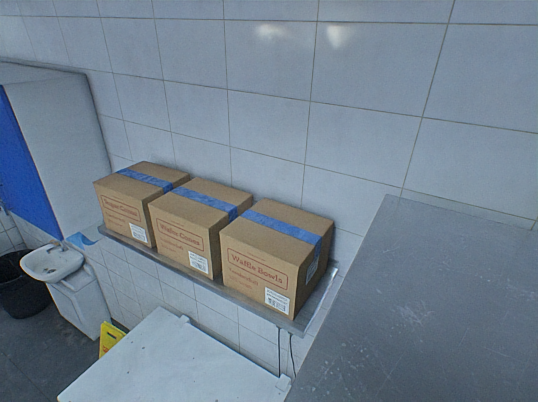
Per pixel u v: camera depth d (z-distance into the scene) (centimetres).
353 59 75.5
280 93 89.7
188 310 180.9
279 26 81.5
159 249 110.5
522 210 70.6
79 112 135.7
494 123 66.4
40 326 263.8
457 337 43.1
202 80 102.5
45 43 140.0
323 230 90.2
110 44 118.1
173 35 100.8
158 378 144.8
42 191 131.2
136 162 143.1
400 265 56.0
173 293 181.5
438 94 69.5
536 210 69.2
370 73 74.9
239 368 149.8
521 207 70.5
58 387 220.3
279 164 100.9
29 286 258.5
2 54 165.0
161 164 133.8
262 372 148.4
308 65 81.9
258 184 109.4
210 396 138.3
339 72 78.6
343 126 84.1
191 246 98.6
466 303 48.5
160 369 148.6
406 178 81.3
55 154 131.7
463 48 63.7
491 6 58.9
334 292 112.9
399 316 46.0
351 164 87.7
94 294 240.9
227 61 94.4
